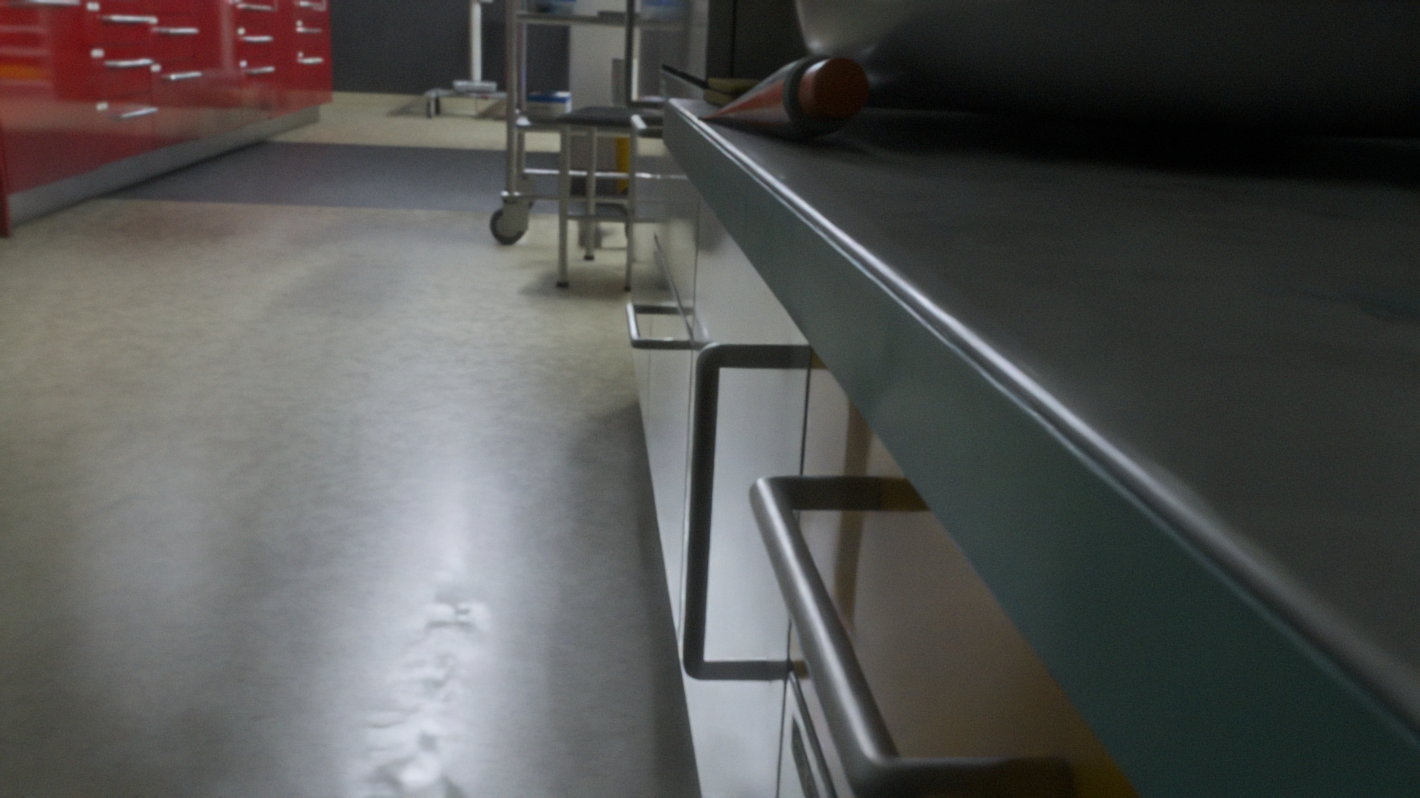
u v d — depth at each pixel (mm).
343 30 7829
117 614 1184
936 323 204
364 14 7814
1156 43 460
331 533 1395
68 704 1028
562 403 1923
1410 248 303
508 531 1425
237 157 4970
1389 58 452
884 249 262
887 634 330
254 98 5293
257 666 1103
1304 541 113
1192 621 114
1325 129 488
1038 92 495
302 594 1244
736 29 836
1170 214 346
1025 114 524
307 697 1057
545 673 1116
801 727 449
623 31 4157
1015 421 161
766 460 542
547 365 2135
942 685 281
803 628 258
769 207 370
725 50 841
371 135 6202
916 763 207
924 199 352
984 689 253
